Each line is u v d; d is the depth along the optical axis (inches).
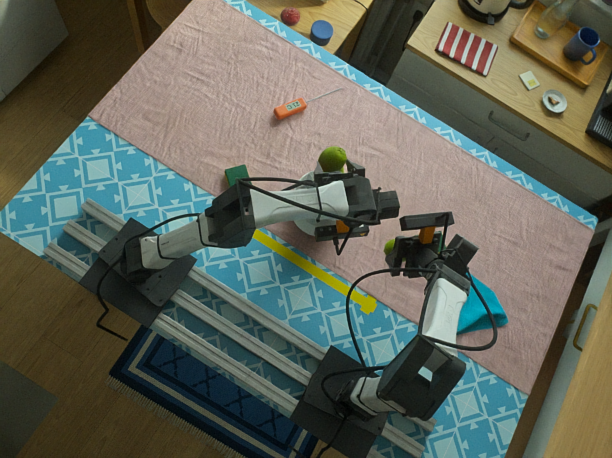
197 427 78.03
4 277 80.40
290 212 36.58
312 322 50.56
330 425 46.48
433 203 56.73
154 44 57.33
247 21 60.27
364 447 46.36
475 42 66.36
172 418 77.88
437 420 49.55
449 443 49.06
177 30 58.37
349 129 57.95
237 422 79.09
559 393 56.97
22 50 84.29
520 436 76.18
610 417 52.32
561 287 56.05
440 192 57.30
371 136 58.12
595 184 67.79
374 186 56.22
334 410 46.26
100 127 53.33
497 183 58.86
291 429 80.02
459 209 57.02
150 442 76.51
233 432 78.56
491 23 66.11
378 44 95.35
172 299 47.94
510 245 56.64
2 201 83.98
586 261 97.98
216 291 48.81
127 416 77.10
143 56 56.64
